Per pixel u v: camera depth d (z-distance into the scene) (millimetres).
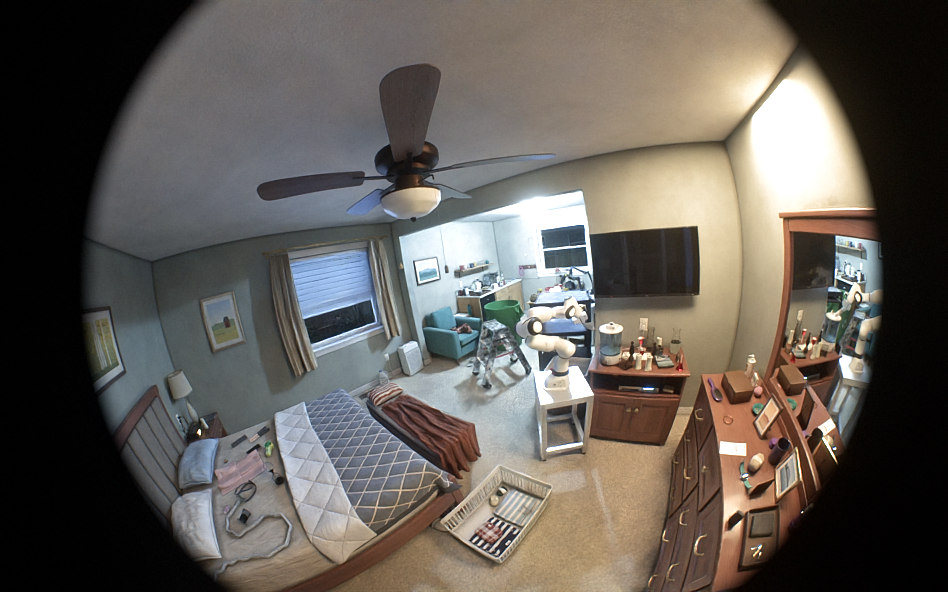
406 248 3491
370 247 3056
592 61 524
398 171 839
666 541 348
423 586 445
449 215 2675
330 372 2552
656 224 1422
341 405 1596
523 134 1205
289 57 271
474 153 1431
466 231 4969
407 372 3356
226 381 1353
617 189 1554
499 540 805
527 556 663
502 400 2489
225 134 376
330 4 170
